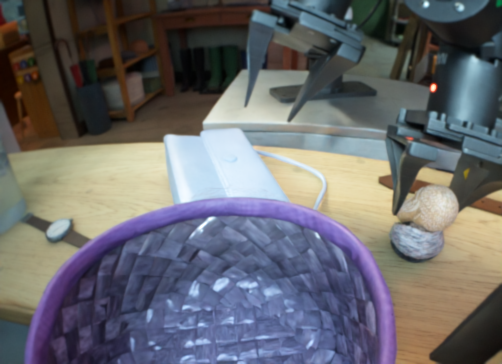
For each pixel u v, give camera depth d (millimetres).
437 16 138
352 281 203
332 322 252
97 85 2044
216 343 262
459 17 132
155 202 369
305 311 273
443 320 285
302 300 274
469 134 195
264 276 282
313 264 238
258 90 569
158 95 2869
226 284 287
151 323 260
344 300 222
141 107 2676
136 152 446
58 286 158
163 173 408
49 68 1788
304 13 209
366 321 192
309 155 442
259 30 221
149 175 405
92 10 1854
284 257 256
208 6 2334
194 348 254
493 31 150
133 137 2269
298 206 212
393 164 300
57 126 2222
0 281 290
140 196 377
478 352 134
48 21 1485
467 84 195
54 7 1473
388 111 530
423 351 265
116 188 388
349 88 570
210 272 278
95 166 426
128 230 203
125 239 205
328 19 213
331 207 371
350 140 494
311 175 410
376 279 163
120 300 224
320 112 506
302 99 301
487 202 397
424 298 298
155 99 2796
